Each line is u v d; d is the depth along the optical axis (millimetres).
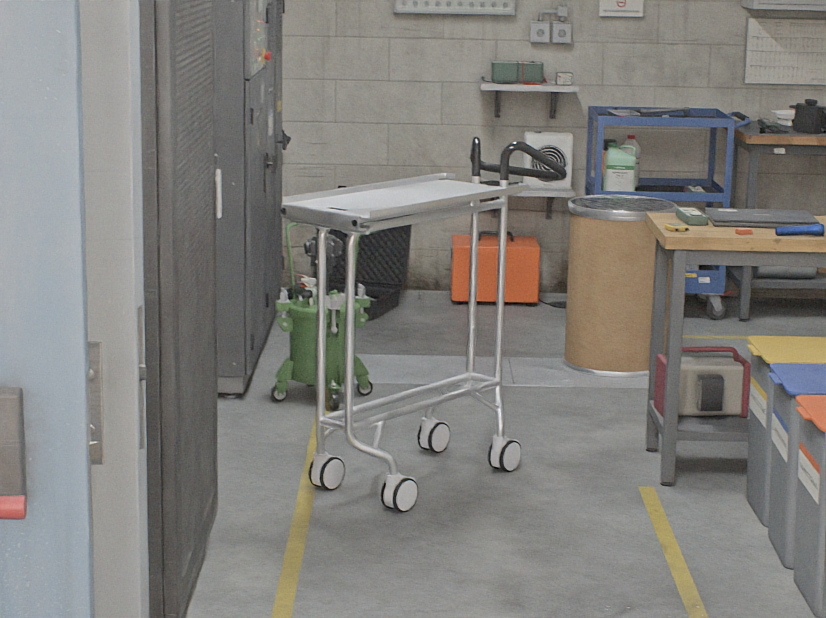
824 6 7519
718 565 4647
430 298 7941
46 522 2117
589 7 7817
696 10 7821
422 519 4960
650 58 7870
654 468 5480
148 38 3617
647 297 6547
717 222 5305
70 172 2022
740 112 7679
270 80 6711
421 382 6449
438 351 6944
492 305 7820
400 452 5592
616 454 5619
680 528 4931
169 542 3873
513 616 4271
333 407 6038
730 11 7822
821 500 4228
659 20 7831
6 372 2069
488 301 7800
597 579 4528
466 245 7761
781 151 7427
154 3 3605
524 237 7996
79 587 2141
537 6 7816
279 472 5361
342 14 7824
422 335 7213
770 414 4866
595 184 7440
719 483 5344
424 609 4303
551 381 6505
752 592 4461
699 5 7816
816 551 4274
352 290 4837
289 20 7830
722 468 5495
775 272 7618
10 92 1994
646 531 4900
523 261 7757
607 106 7806
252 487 5212
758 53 7858
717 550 4760
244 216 6013
